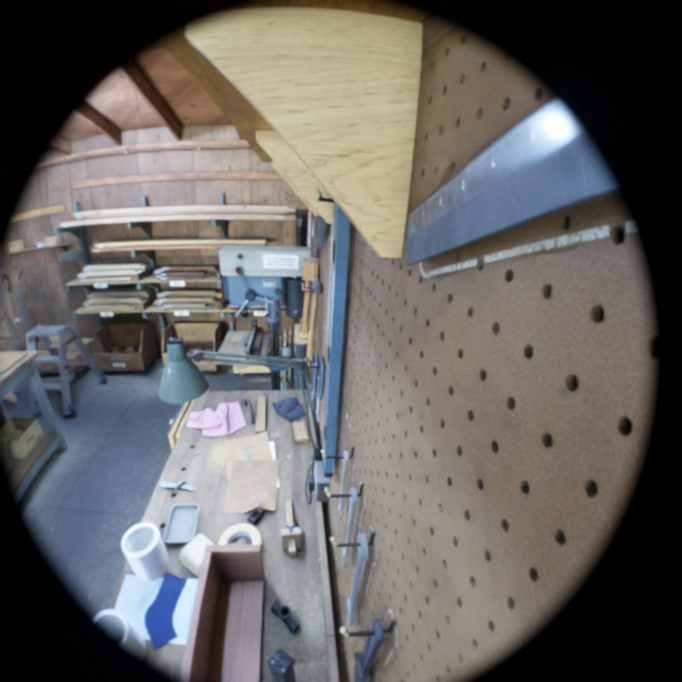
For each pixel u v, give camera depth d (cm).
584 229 9.1
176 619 66.5
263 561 82.9
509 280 13.7
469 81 15.0
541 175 9.2
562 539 10.1
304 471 113.8
